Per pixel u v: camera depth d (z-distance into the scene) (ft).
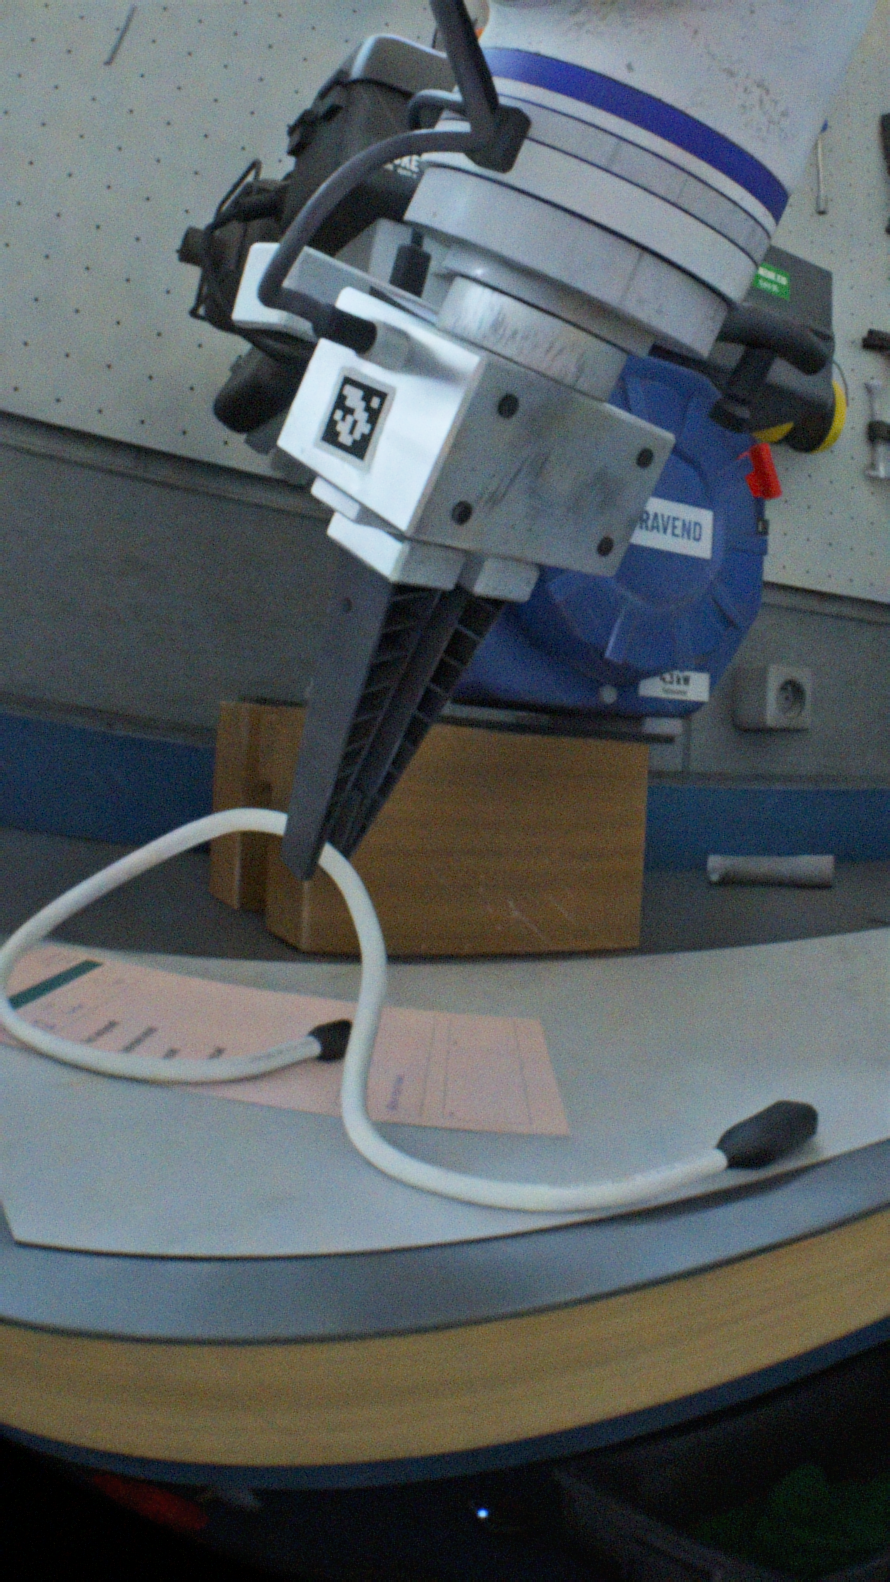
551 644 1.802
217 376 2.909
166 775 2.580
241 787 1.925
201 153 2.985
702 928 2.277
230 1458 0.346
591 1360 0.524
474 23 3.600
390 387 0.887
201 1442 0.341
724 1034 1.296
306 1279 0.496
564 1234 0.637
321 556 3.083
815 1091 1.033
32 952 1.155
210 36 3.057
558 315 0.938
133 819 2.491
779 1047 1.230
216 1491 1.475
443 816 1.787
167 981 1.187
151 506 2.782
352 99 1.733
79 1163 0.569
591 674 1.891
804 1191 0.743
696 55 0.872
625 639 1.812
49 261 2.635
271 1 3.214
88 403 2.650
